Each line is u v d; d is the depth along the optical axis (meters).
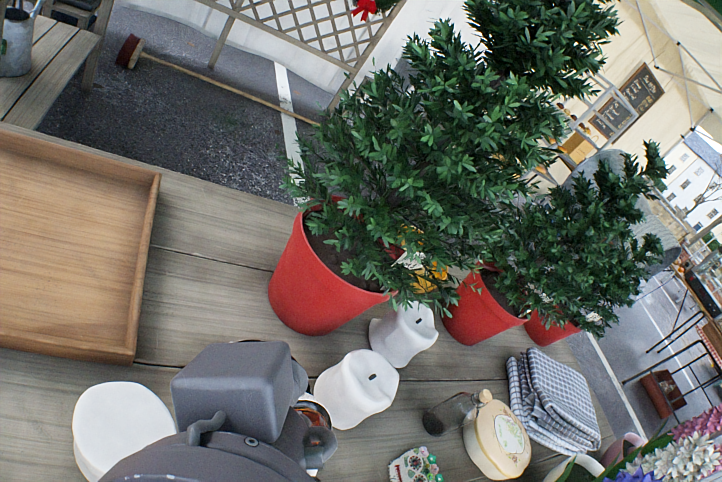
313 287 0.414
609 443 0.680
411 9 2.459
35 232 0.358
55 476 0.239
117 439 0.232
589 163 1.866
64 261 0.359
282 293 0.455
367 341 0.533
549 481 0.439
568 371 0.644
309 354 0.466
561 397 0.585
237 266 0.498
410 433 0.462
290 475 0.087
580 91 0.274
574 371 0.654
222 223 0.533
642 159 4.159
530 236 0.619
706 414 0.486
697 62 2.767
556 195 0.527
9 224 0.344
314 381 0.443
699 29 2.528
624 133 3.670
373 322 0.550
